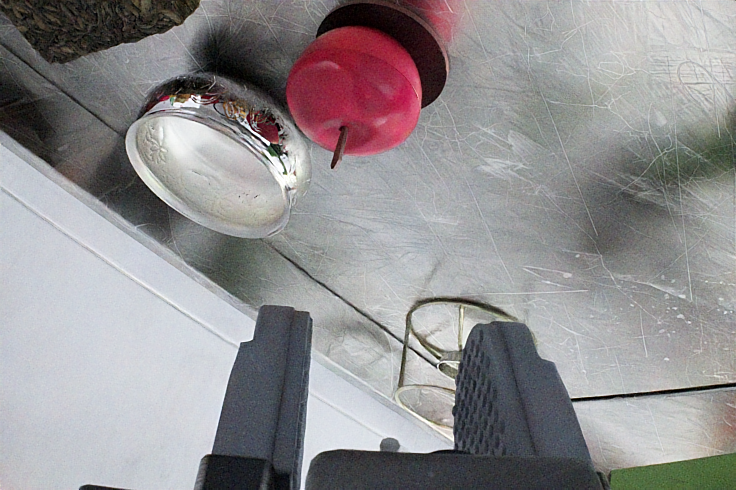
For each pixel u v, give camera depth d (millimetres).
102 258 515
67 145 453
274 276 542
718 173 307
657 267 387
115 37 352
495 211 401
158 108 350
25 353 456
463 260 461
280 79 370
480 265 458
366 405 648
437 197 411
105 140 474
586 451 101
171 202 423
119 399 494
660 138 304
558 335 501
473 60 309
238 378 109
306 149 374
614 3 254
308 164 377
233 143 439
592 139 323
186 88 345
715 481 291
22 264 470
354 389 643
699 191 322
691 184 321
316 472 60
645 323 443
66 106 459
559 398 111
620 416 588
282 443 98
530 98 316
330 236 499
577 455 99
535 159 351
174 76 362
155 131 414
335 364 560
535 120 327
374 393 585
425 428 621
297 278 557
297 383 110
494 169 370
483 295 491
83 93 454
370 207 447
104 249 516
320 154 417
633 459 671
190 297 556
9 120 429
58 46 376
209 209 437
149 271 537
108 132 477
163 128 417
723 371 458
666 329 440
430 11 294
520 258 433
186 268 498
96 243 513
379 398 592
